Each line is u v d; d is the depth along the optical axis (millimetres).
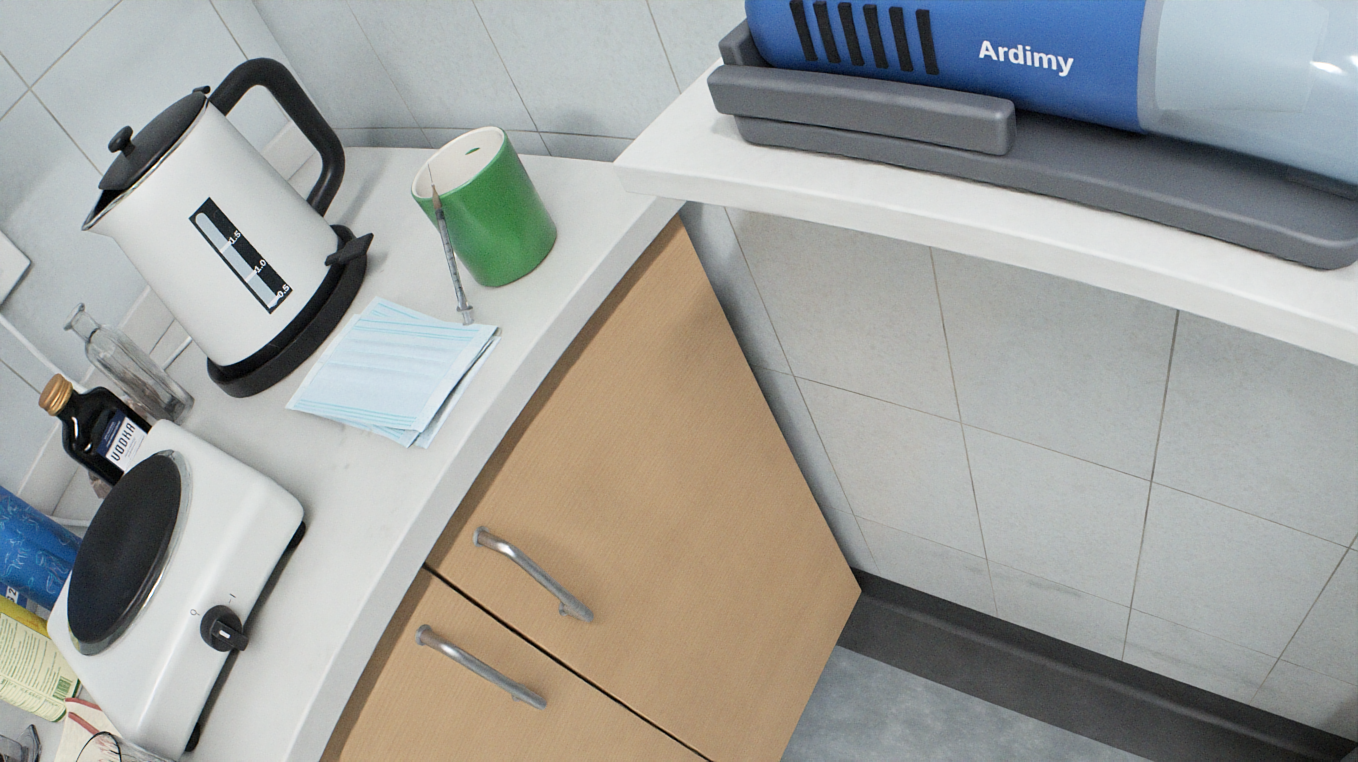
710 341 721
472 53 520
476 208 452
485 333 488
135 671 333
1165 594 1007
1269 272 314
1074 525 935
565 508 610
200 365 512
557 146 612
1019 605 1207
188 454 396
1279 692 1149
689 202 641
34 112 300
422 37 508
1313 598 886
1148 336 621
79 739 368
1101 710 1337
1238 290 310
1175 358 633
